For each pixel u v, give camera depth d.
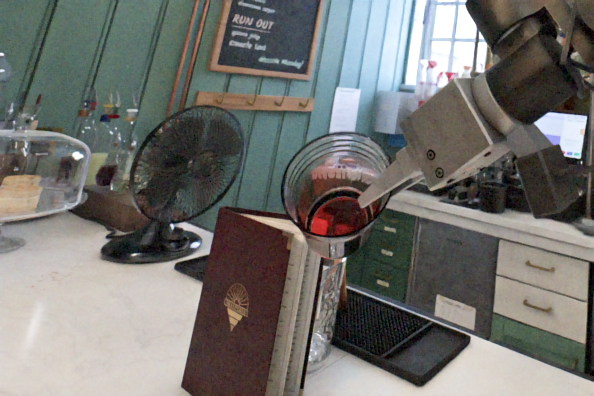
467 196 2.322
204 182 1.016
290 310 0.570
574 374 0.696
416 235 2.202
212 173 1.033
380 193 0.374
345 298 0.811
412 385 0.630
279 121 2.349
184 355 0.647
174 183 0.957
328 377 0.629
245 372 0.533
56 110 1.561
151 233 0.988
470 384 0.645
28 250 0.944
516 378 0.669
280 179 2.343
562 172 0.312
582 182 2.491
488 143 0.318
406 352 0.703
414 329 0.766
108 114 1.419
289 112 2.400
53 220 1.132
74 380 0.575
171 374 0.604
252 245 0.579
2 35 1.448
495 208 2.022
